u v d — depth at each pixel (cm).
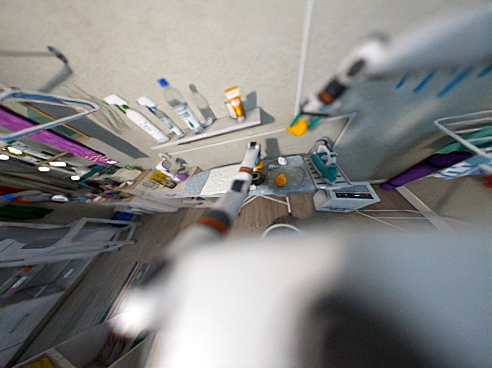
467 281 5.5
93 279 148.5
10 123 48.5
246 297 7.4
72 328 117.2
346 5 32.1
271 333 6.1
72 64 47.3
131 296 12.1
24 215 133.7
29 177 140.8
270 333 6.1
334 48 39.5
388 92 50.2
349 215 113.9
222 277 8.5
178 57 43.6
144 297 11.7
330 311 5.7
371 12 32.9
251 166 46.9
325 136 73.8
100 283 141.9
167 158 100.4
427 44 15.3
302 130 40.3
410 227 7.7
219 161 106.4
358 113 59.2
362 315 5.4
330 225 112.9
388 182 114.1
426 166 85.0
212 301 7.7
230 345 6.3
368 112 58.5
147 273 14.1
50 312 131.0
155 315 11.4
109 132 80.7
